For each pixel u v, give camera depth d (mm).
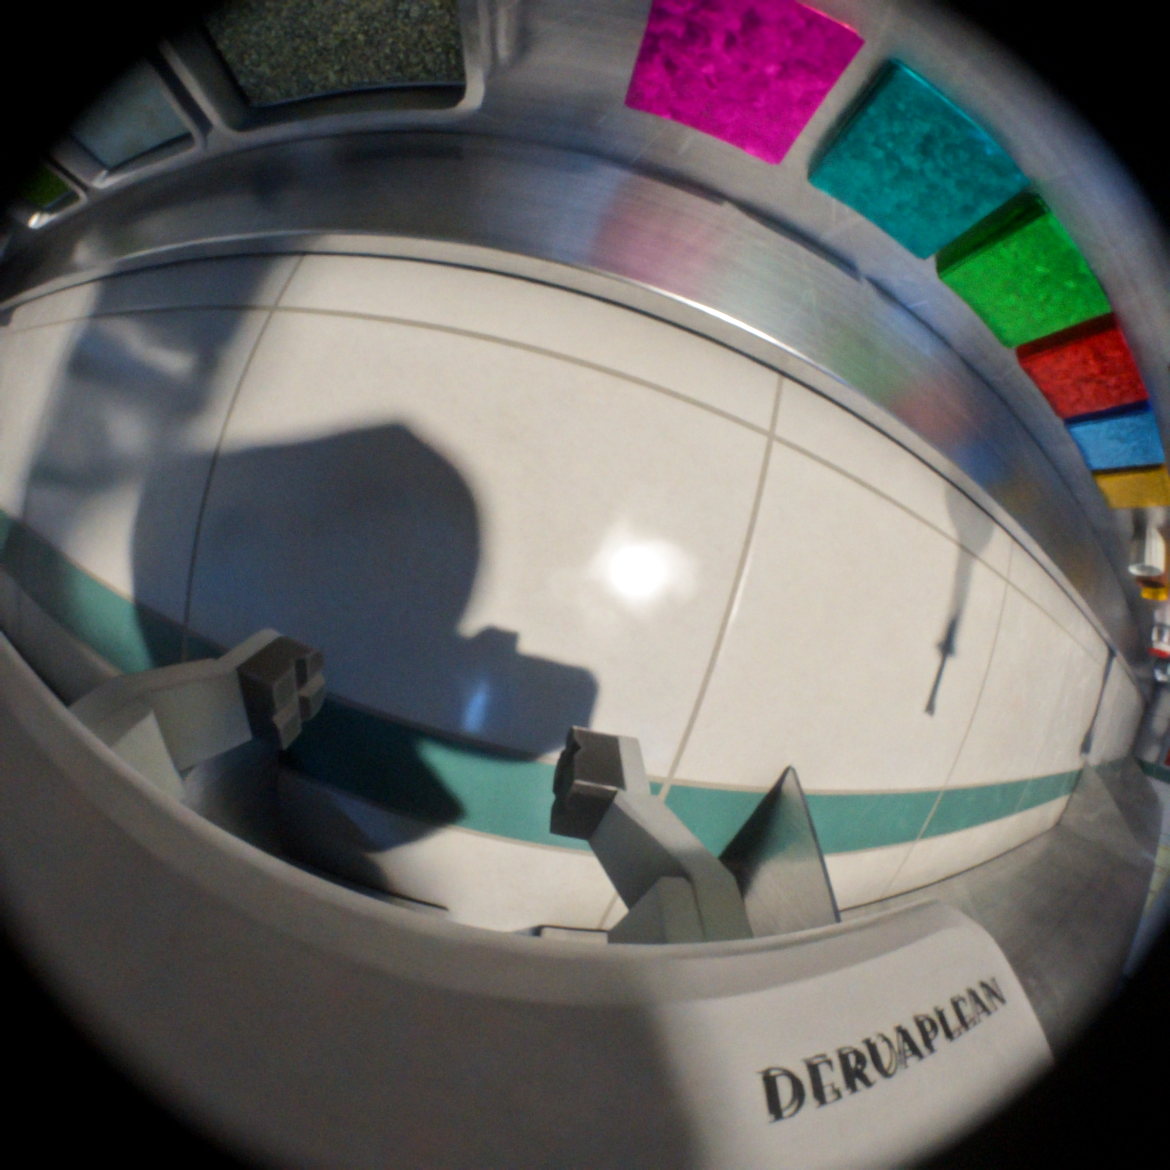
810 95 63
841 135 77
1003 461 182
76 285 105
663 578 179
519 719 176
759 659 187
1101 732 315
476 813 176
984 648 214
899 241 114
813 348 158
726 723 188
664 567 179
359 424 159
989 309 115
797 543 186
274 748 156
